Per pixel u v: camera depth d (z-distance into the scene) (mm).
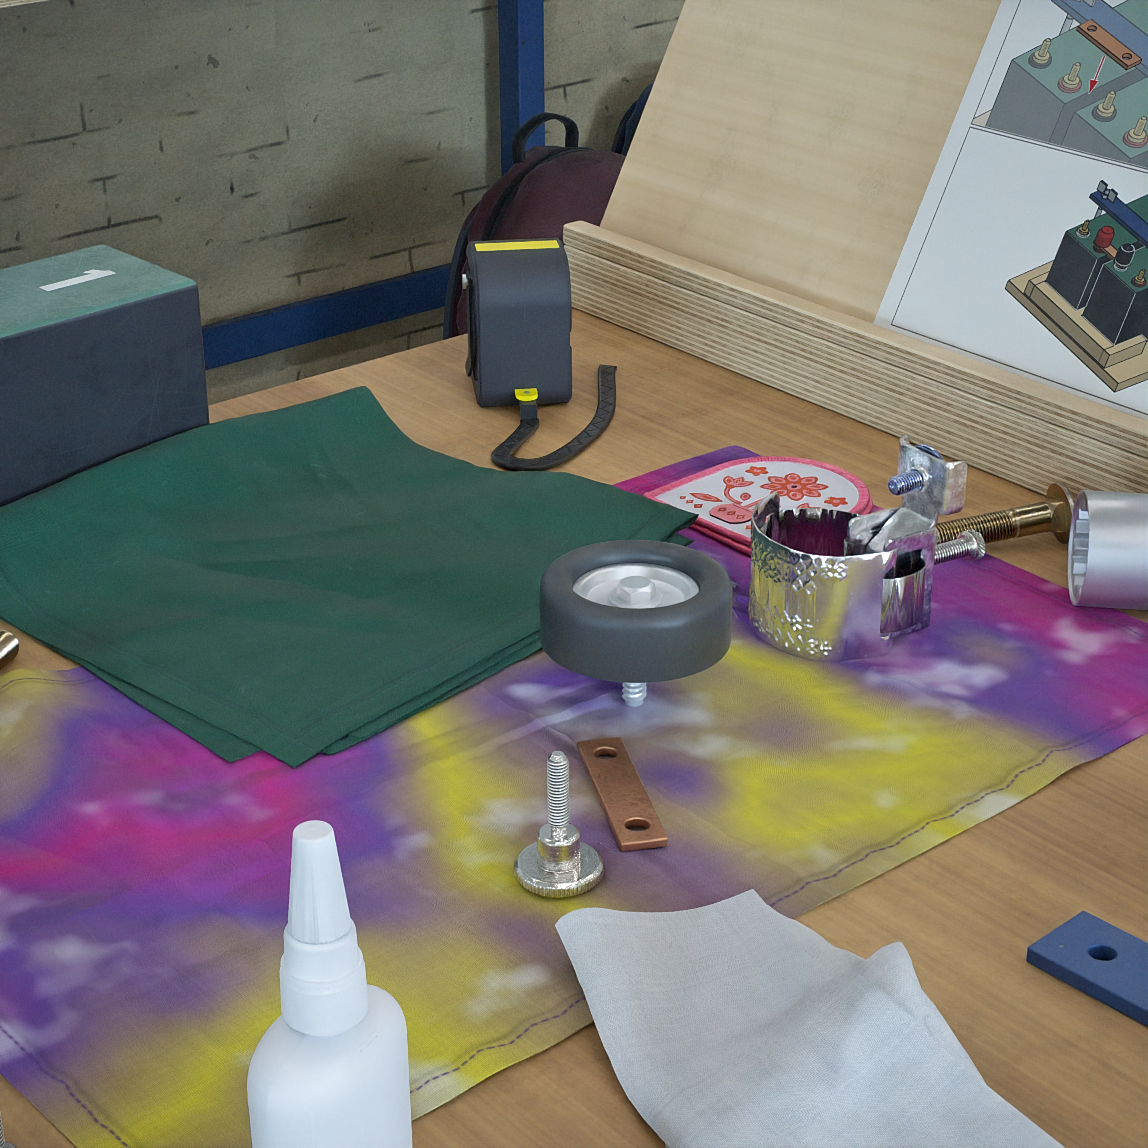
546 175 2833
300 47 3141
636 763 672
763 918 589
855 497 839
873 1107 498
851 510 827
